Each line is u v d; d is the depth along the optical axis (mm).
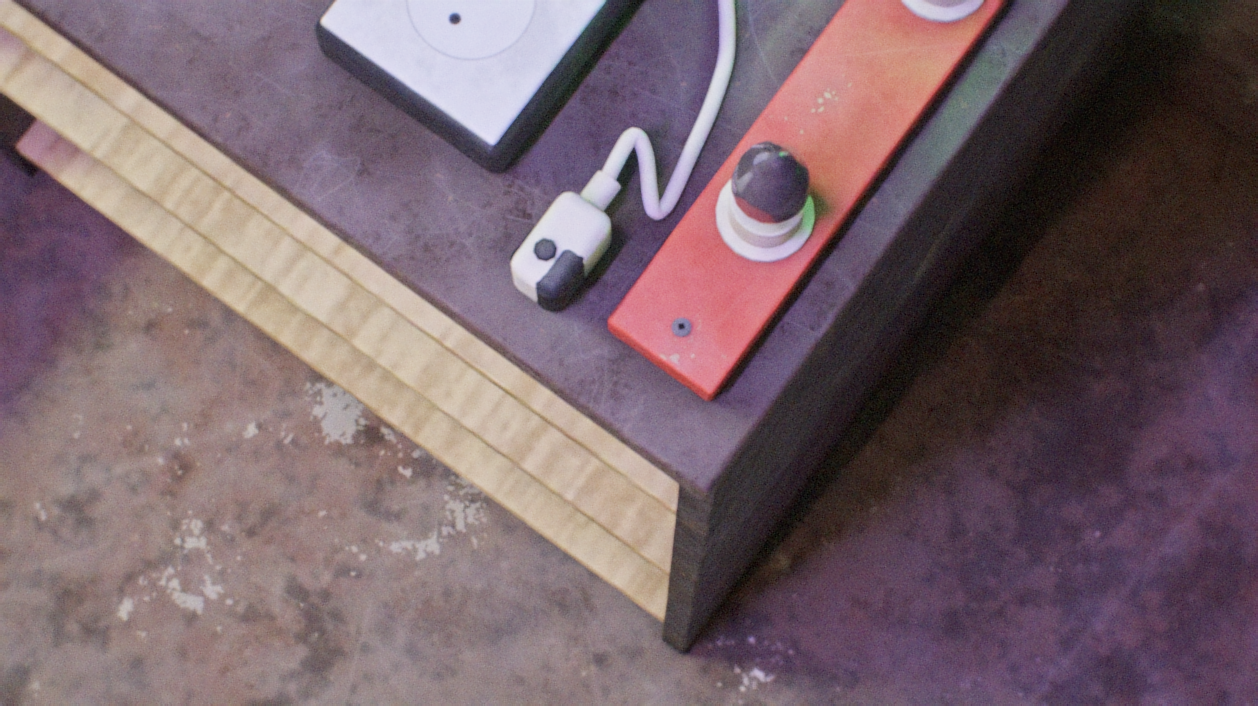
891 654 2158
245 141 1294
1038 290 2202
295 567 2167
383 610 2162
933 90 1278
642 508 1824
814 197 1270
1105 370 2192
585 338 1280
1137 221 2211
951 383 2191
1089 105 2225
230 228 1852
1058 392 2190
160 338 2195
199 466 2179
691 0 1305
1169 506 2176
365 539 2171
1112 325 2198
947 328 2197
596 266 1286
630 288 1284
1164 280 2204
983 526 2173
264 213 1579
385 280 1572
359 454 2181
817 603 2164
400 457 2181
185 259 2125
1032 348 2195
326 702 2151
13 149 2137
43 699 2151
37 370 2191
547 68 1259
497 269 1285
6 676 2153
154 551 2169
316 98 1298
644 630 2160
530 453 1830
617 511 1824
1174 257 2207
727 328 1261
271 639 2159
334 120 1296
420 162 1293
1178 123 2223
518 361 1282
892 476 2179
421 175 1292
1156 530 2173
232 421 2185
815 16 1304
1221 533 2173
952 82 1299
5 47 1871
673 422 1275
